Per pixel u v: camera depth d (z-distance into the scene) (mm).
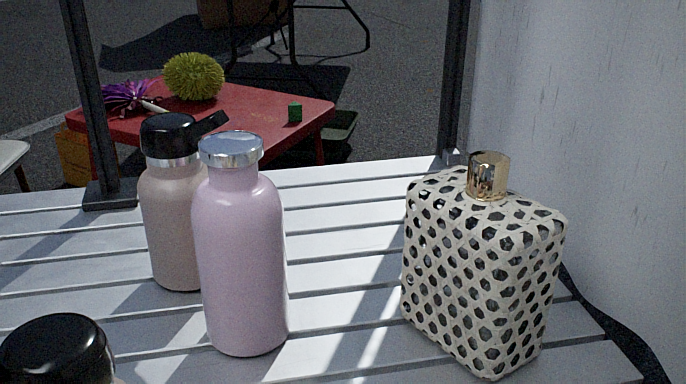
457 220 468
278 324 524
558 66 609
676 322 496
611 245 551
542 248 452
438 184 501
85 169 2409
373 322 570
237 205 459
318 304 590
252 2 4595
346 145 2696
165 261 586
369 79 3621
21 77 3665
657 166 492
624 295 554
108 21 4823
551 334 553
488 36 778
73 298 598
